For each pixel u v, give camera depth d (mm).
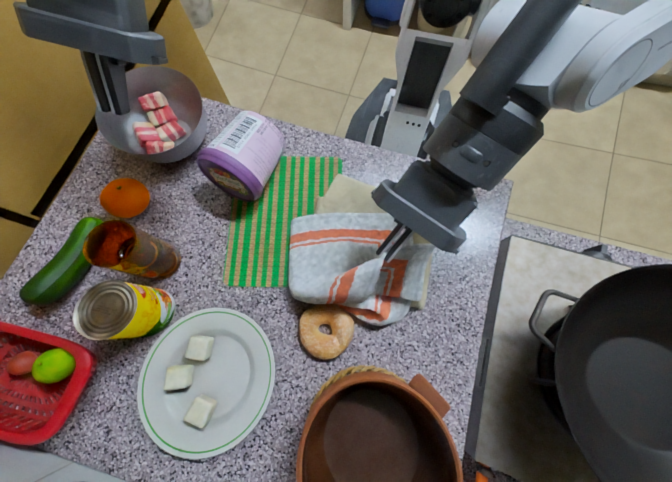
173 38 797
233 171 480
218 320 508
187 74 873
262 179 520
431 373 494
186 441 464
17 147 556
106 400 500
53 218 585
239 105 1647
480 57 334
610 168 1482
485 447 514
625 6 319
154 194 593
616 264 585
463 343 505
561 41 276
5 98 523
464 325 512
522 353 549
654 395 490
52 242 573
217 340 512
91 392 504
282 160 600
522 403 529
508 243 607
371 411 456
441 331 510
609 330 505
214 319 508
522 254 594
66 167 639
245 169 487
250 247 554
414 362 499
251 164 496
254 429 481
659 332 503
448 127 328
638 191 1449
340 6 1797
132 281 549
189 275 548
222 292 538
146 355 515
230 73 1701
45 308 542
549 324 559
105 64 347
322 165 595
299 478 366
